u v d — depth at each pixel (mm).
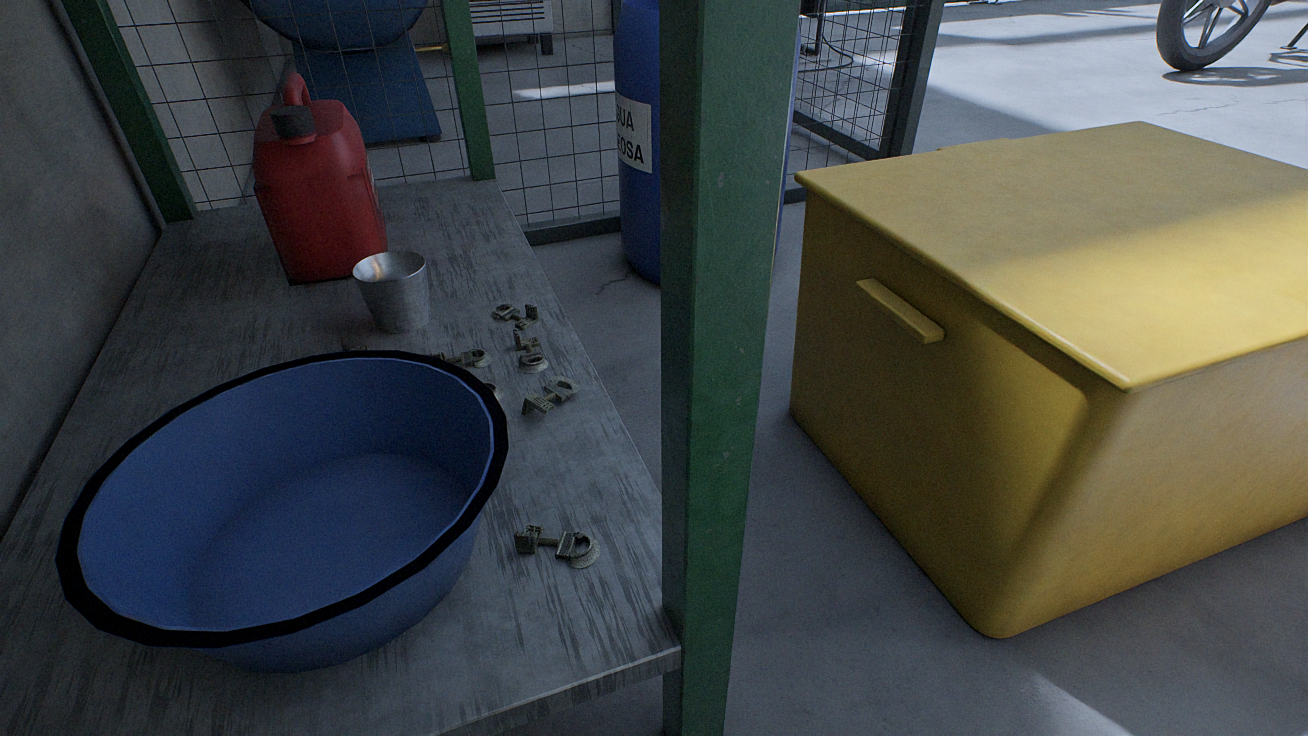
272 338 870
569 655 507
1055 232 690
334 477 659
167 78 1433
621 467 669
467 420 621
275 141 889
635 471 665
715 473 408
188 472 587
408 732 462
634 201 1299
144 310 932
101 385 792
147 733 464
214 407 606
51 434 752
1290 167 833
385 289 827
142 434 566
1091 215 723
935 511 750
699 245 313
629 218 1341
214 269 1030
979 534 689
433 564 490
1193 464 624
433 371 638
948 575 756
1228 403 572
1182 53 2723
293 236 939
